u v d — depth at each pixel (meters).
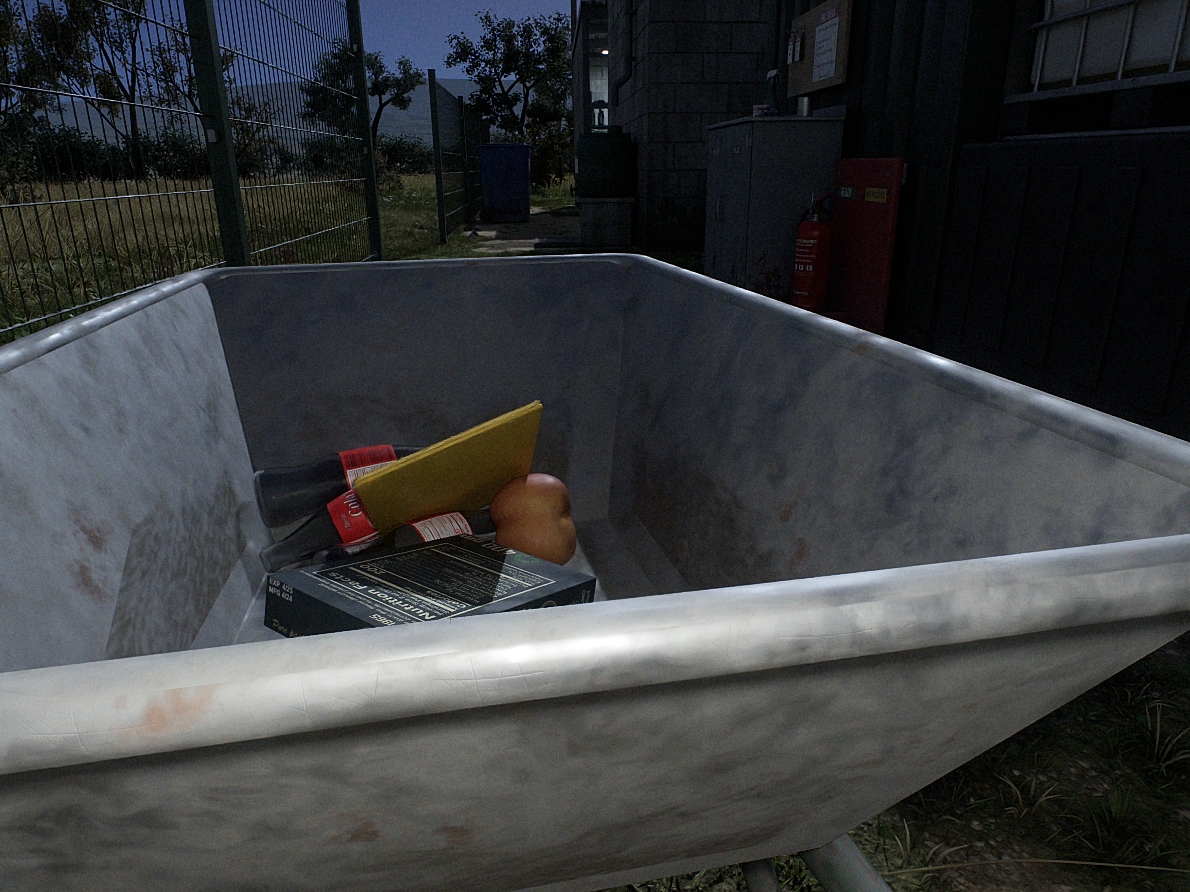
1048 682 0.303
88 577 0.494
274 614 0.500
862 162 3.175
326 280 0.958
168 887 0.287
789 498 0.545
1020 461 0.382
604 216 7.173
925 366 0.462
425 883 0.340
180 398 0.729
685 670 0.203
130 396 0.645
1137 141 1.818
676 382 0.777
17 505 0.463
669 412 0.770
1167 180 1.734
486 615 0.202
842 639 0.208
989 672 0.283
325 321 0.923
